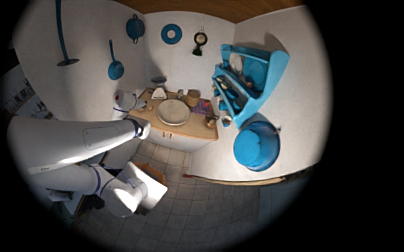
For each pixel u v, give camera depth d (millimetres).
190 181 677
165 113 786
